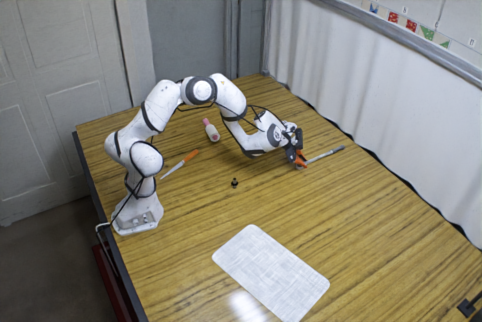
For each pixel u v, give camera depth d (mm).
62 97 2026
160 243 1366
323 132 1918
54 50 1829
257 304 1184
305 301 1190
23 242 2248
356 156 1774
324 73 1893
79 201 2552
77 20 1795
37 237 2288
